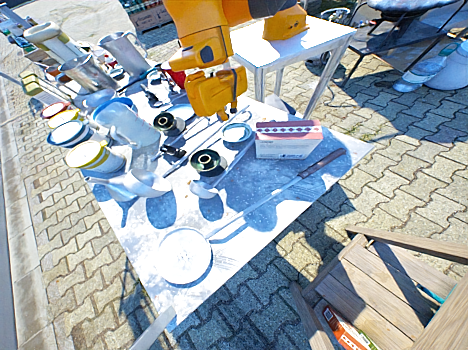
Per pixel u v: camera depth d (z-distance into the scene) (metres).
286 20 0.604
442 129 1.090
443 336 0.297
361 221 0.904
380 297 0.608
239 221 0.320
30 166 1.776
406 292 0.602
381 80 1.430
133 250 0.331
